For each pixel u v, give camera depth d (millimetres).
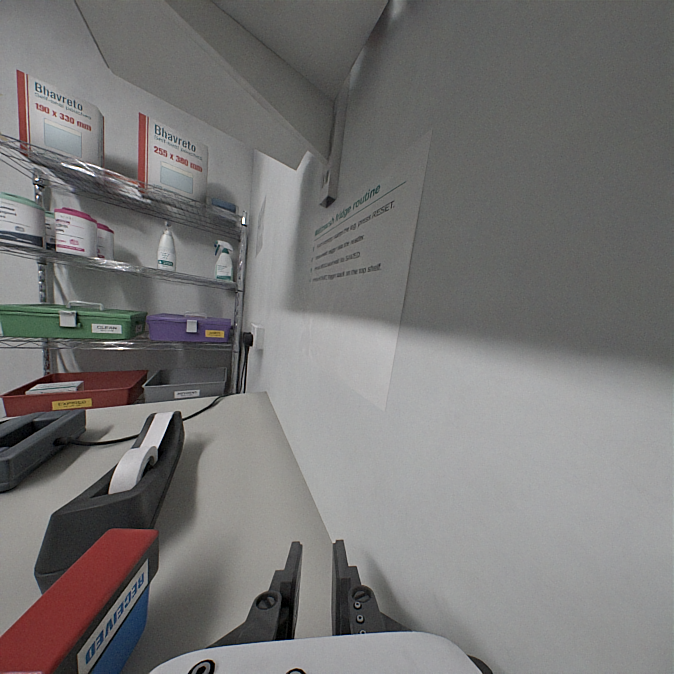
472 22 105
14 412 759
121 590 108
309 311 286
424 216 125
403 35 149
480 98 100
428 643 57
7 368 928
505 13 92
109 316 856
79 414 287
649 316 57
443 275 112
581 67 70
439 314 113
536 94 81
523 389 80
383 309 153
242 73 174
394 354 141
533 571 75
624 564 58
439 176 118
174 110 1081
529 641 74
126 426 331
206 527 201
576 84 71
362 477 166
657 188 57
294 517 222
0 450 209
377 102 173
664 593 52
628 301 60
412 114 138
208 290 1301
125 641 117
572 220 71
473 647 90
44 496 209
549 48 78
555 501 71
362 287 176
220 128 275
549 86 77
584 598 64
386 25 168
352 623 71
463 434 99
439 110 120
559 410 71
